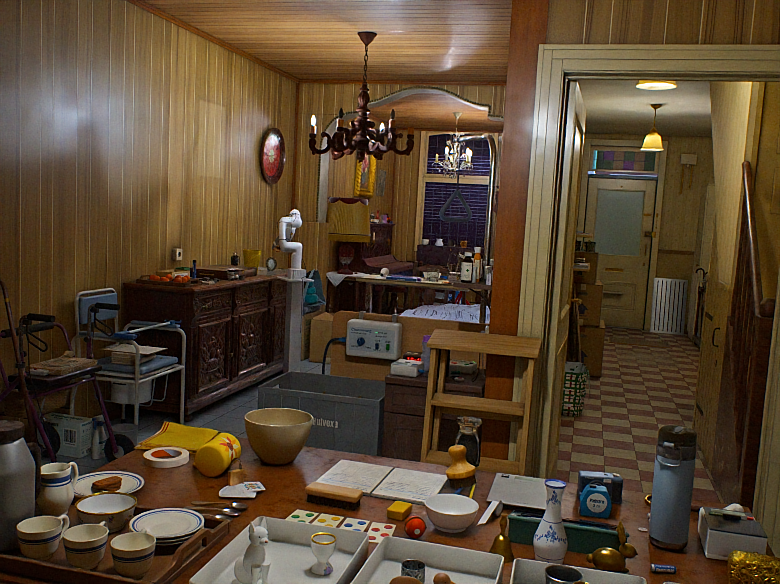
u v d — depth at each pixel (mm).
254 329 5948
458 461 1926
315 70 7084
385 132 5333
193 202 5848
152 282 5000
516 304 3215
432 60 6321
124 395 4537
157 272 5258
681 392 6880
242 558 1356
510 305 3222
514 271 3205
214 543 1529
